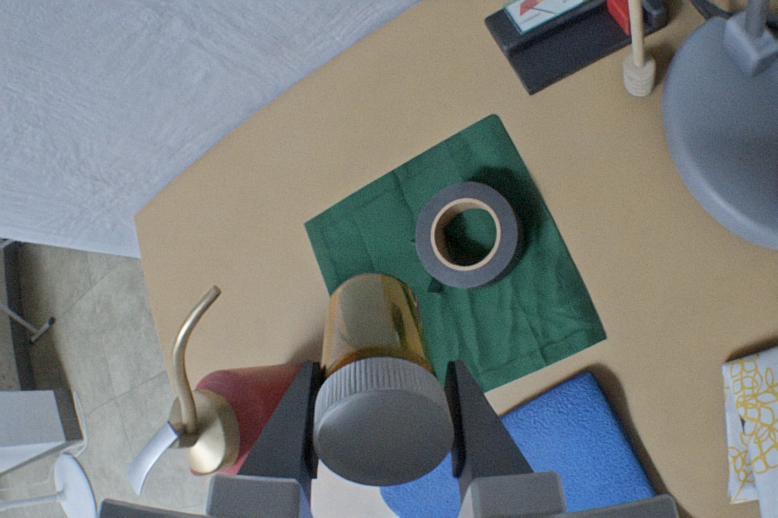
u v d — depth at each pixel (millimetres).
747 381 218
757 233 224
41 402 1636
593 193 285
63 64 261
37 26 222
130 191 432
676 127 247
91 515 1672
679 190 263
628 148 278
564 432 259
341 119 364
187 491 1449
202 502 1417
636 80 256
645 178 272
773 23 213
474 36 327
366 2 338
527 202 300
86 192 399
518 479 101
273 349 367
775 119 213
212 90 362
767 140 216
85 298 1792
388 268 334
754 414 208
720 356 242
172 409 265
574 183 290
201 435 249
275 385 293
